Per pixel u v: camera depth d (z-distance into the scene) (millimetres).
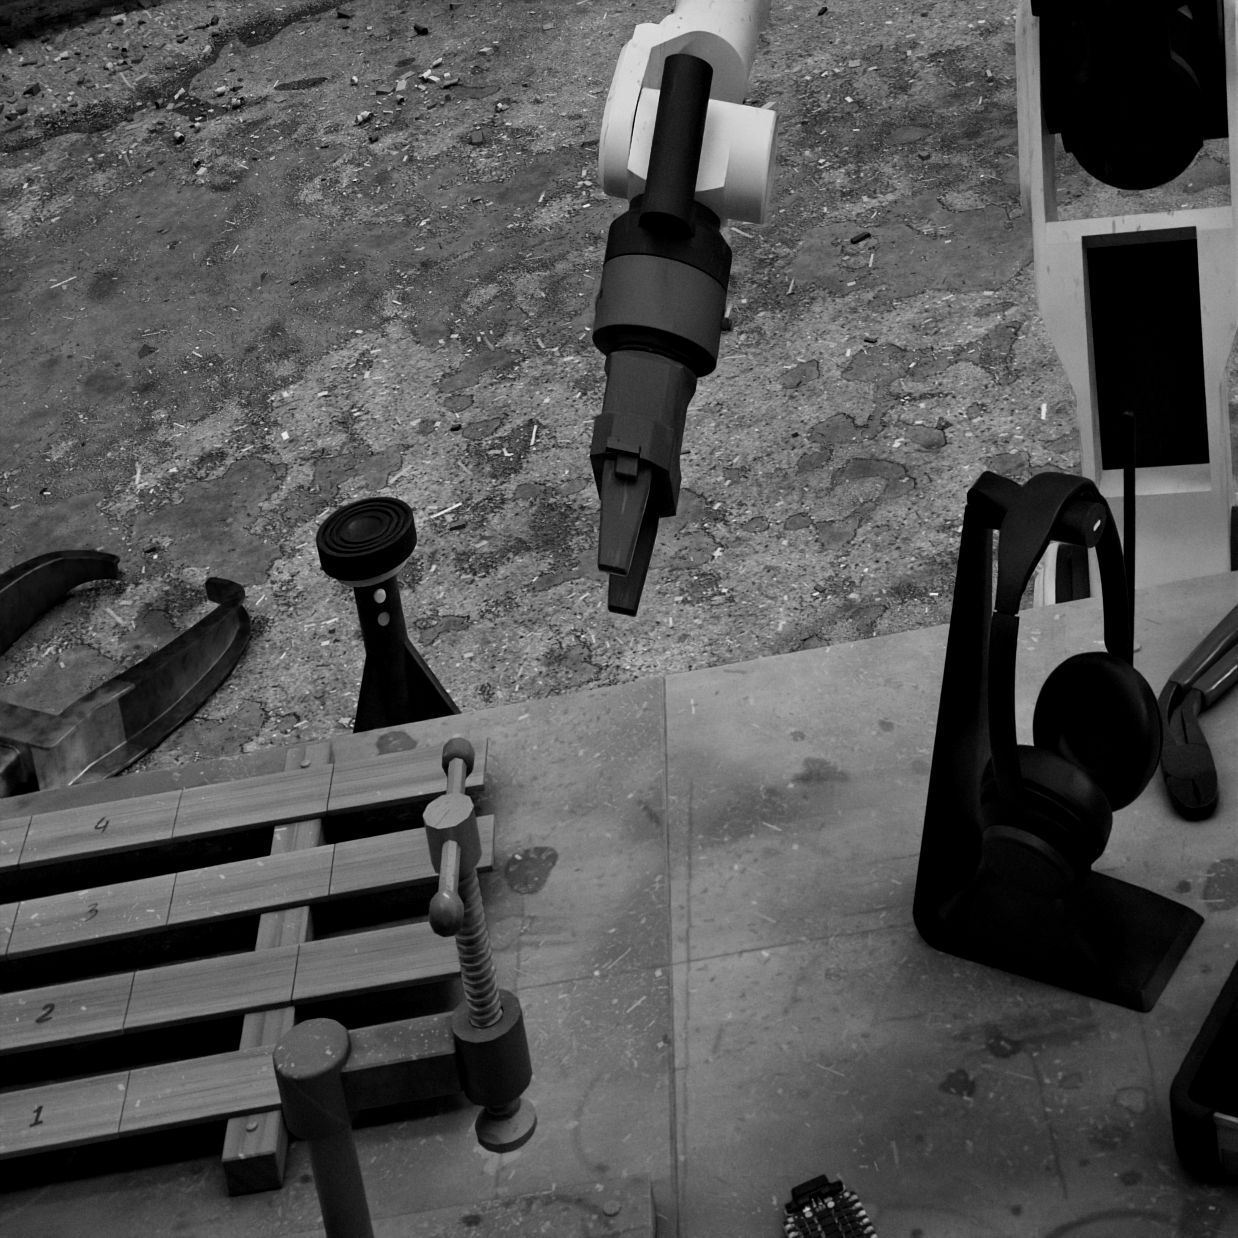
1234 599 1814
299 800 1793
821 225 4364
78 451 4249
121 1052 1669
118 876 1812
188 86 5361
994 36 4808
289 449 4123
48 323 4634
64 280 4759
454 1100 1578
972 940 1582
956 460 3733
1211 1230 1392
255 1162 1542
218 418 4245
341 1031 1356
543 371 4161
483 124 4938
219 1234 1529
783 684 1838
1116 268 2127
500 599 3680
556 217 4576
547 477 3909
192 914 1719
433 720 1884
